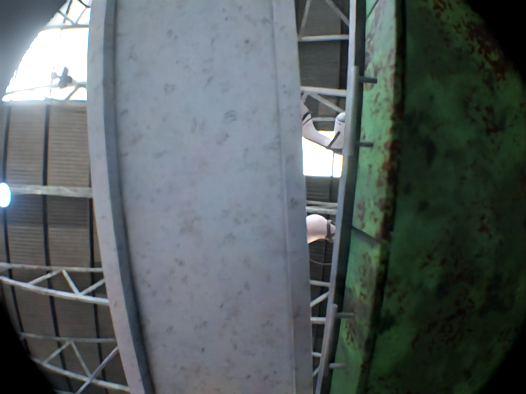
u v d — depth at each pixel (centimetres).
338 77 528.6
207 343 49.2
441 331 37.1
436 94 33.7
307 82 555.7
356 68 39.7
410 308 36.6
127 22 43.2
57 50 464.6
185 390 50.3
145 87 44.5
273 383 50.1
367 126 44.0
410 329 37.0
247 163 45.9
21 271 494.8
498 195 35.1
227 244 47.3
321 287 570.6
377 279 36.8
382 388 38.0
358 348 40.2
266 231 47.1
